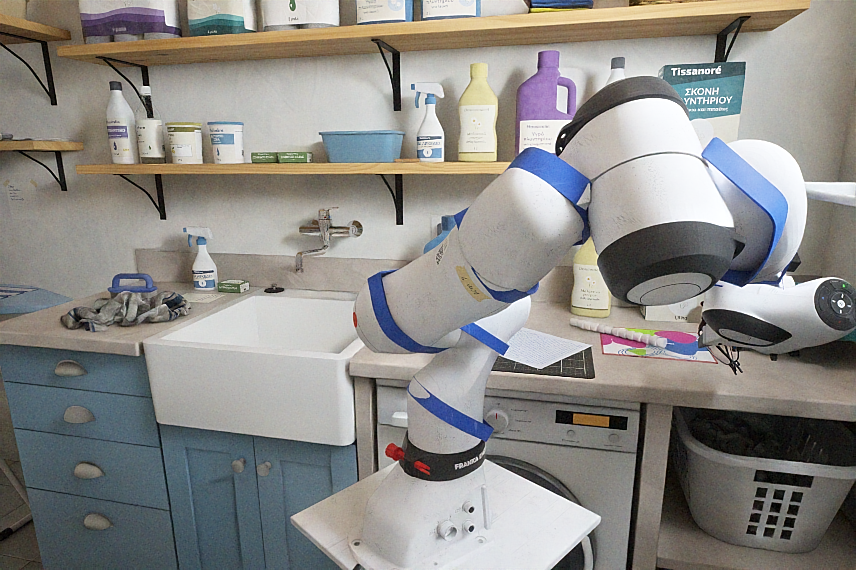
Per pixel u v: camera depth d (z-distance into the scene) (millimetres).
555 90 1413
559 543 766
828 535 1265
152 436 1479
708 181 454
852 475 1087
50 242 2143
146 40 1592
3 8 1750
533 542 768
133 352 1384
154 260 2031
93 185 2031
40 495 1642
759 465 1123
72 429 1545
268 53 1657
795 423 1453
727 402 1060
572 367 1182
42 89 1985
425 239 1772
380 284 667
